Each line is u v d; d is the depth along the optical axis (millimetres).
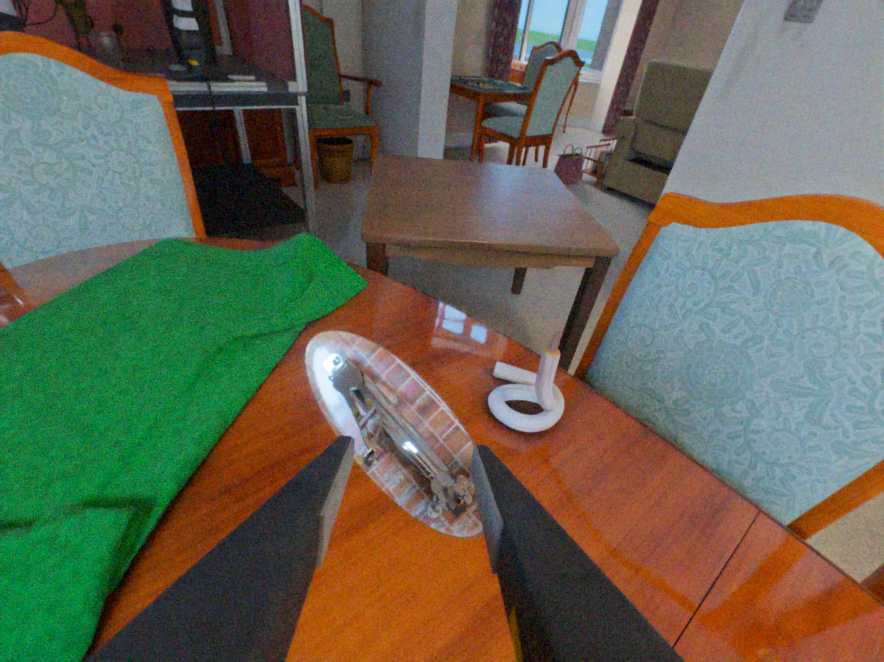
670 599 400
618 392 698
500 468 128
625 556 428
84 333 587
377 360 166
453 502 150
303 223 2173
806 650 379
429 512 142
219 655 58
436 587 385
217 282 721
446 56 2872
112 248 775
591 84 5781
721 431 582
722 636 380
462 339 680
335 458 123
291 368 584
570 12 5341
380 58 3139
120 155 866
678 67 3002
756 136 1529
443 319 718
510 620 84
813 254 505
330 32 2995
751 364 550
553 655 65
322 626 352
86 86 812
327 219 2687
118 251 769
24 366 529
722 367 576
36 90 769
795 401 518
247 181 2434
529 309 2123
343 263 761
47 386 508
